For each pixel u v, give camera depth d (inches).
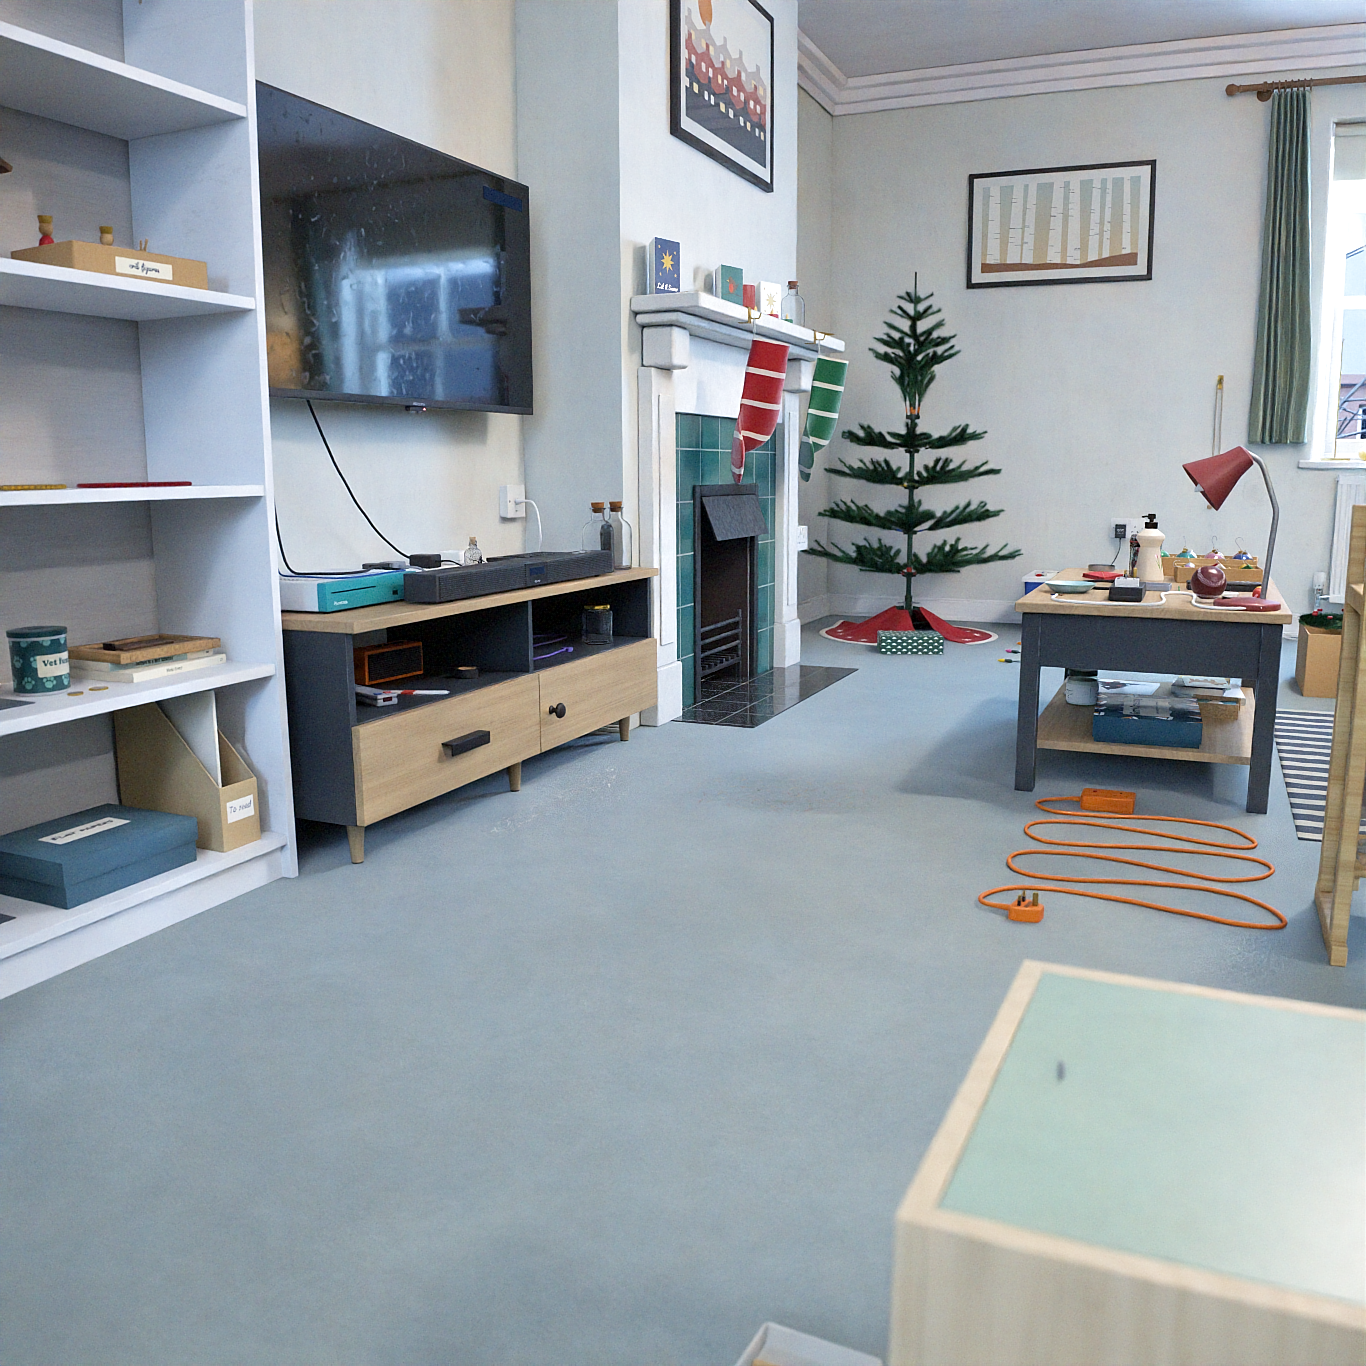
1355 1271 19.53
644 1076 54.42
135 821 73.68
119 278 64.88
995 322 209.67
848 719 132.93
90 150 73.99
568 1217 43.87
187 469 78.97
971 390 213.33
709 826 93.12
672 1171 46.86
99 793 78.60
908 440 187.30
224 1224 43.14
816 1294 39.55
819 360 151.51
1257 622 92.47
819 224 212.12
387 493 106.09
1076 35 186.37
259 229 74.08
